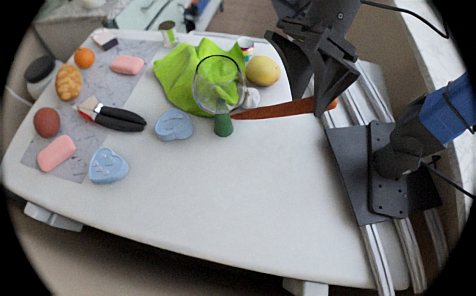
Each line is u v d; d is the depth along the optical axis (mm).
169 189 388
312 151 429
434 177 426
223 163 414
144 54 572
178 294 395
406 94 582
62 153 397
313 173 406
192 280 598
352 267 324
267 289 748
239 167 410
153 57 566
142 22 893
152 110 476
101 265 443
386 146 350
